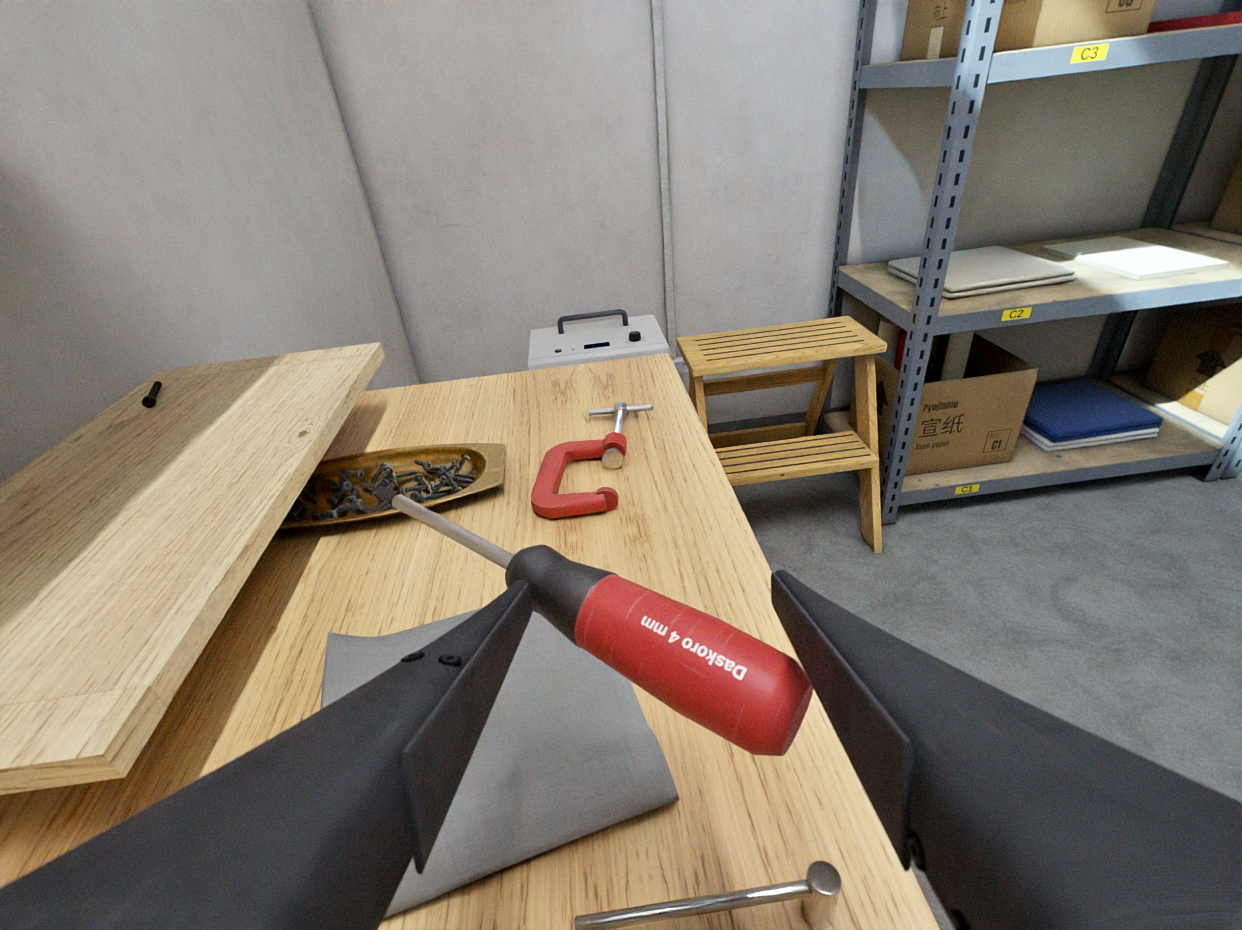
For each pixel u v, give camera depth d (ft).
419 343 5.347
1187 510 4.823
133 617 0.908
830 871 0.653
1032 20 3.370
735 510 1.356
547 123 4.519
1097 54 3.295
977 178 5.008
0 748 0.731
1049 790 0.214
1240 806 0.202
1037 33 3.404
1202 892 0.167
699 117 4.587
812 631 0.399
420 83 4.315
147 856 0.207
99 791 0.923
